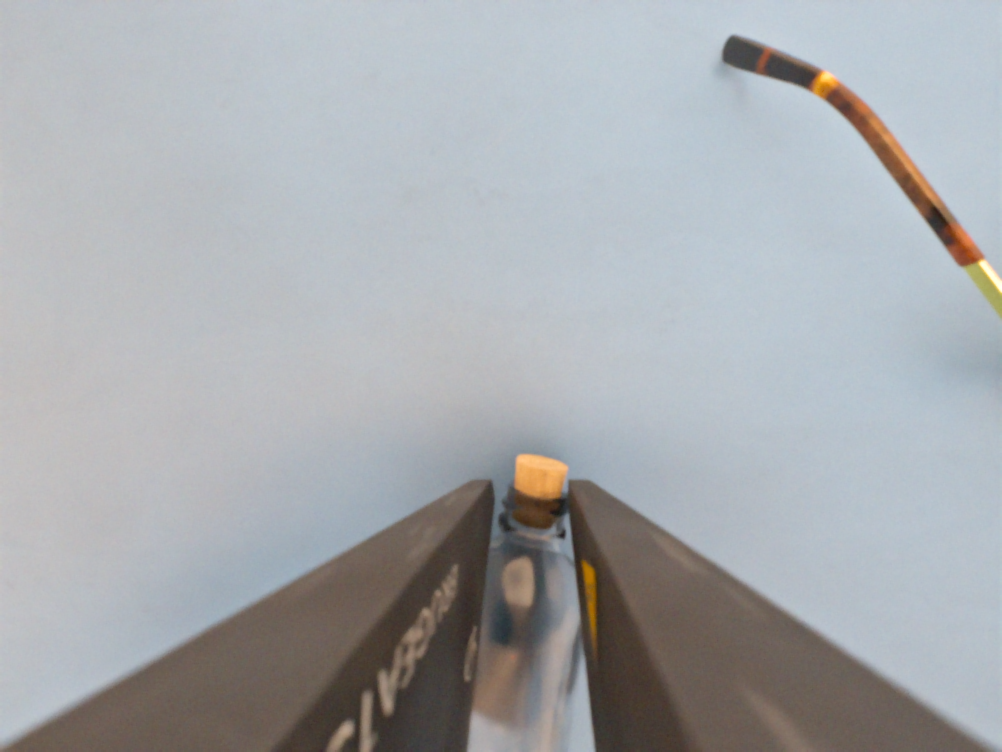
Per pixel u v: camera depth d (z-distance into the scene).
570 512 0.088
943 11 0.100
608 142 0.110
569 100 0.111
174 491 0.124
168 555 0.123
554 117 0.112
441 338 0.114
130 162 0.128
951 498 0.098
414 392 0.115
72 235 0.130
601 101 0.110
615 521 0.054
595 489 0.079
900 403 0.100
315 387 0.119
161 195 0.127
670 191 0.107
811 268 0.103
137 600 0.124
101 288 0.129
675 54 0.108
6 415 0.132
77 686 0.126
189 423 0.124
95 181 0.130
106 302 0.128
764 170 0.105
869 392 0.100
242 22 0.124
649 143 0.108
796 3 0.105
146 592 0.124
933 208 0.072
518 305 0.112
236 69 0.124
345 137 0.119
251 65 0.124
